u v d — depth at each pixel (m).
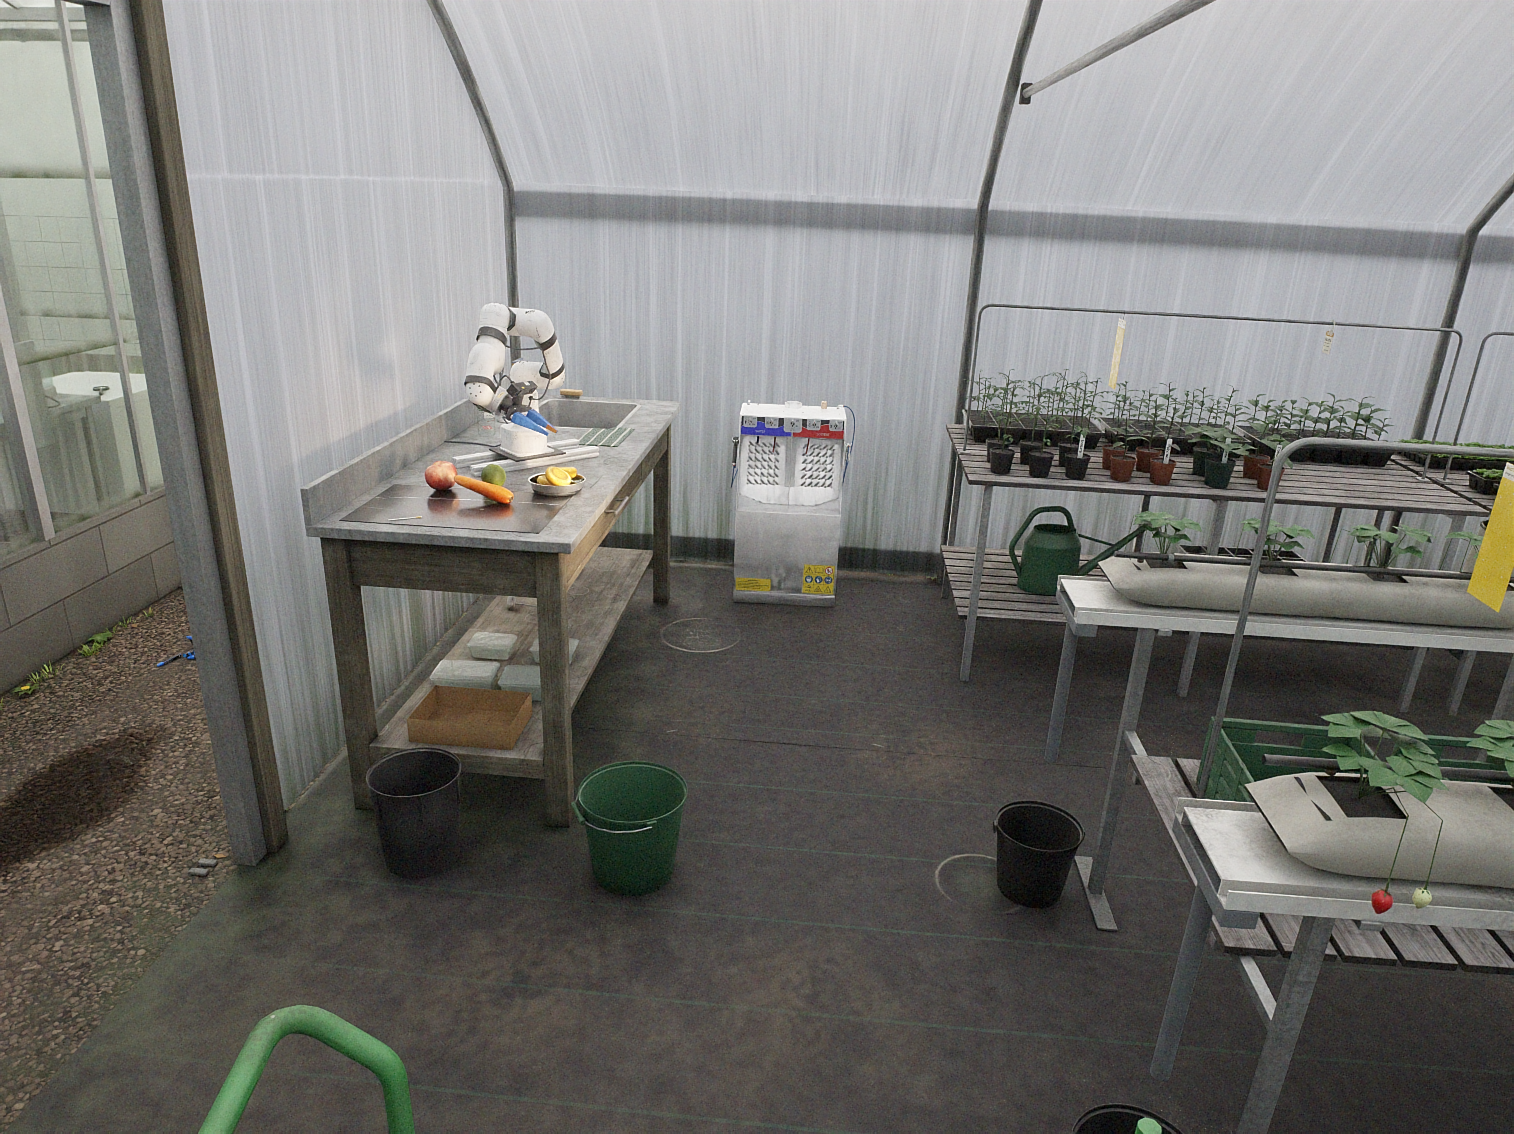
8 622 3.439
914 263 4.282
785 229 4.279
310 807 2.897
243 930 2.414
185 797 2.918
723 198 4.256
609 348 4.529
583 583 4.009
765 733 3.392
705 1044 2.151
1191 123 3.692
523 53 3.652
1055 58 3.472
